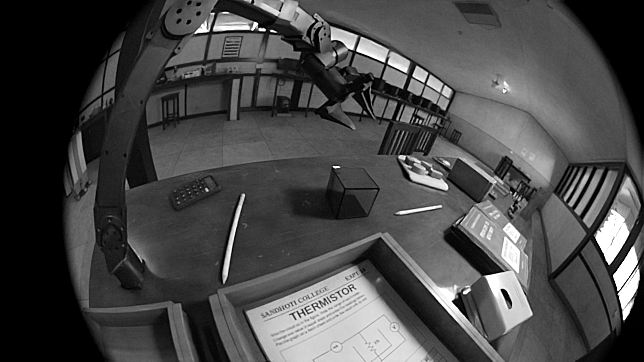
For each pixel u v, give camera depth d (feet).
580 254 3.679
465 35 6.275
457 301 0.945
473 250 1.303
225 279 0.669
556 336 2.672
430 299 0.761
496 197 2.709
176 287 0.526
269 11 0.425
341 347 0.607
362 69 12.771
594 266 2.742
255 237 0.923
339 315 0.719
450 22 5.551
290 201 1.229
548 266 6.167
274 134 8.014
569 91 3.126
